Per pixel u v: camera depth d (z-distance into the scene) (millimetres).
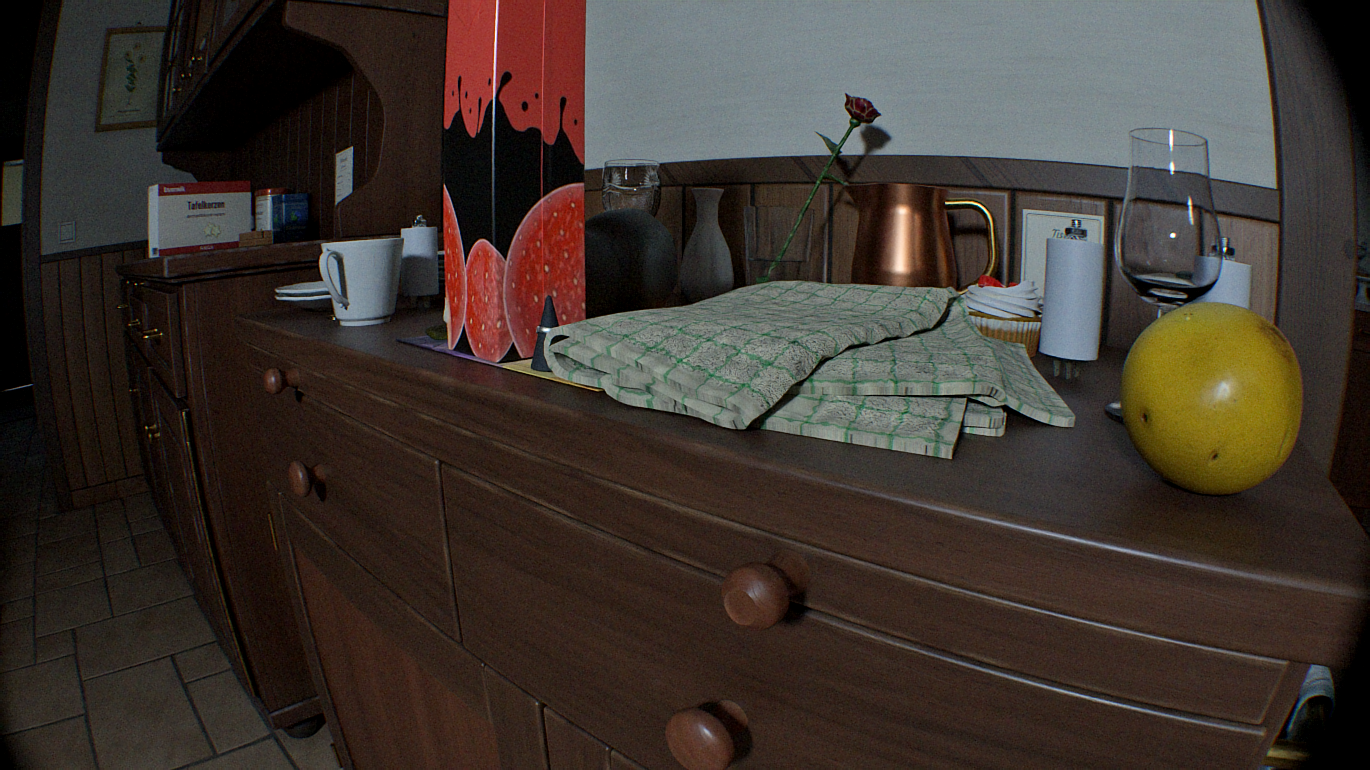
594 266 468
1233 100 380
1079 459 220
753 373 269
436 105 1084
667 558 291
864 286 406
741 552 254
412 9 991
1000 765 195
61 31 1453
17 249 3553
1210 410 151
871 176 637
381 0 941
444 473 405
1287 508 152
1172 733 150
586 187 899
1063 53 484
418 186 1091
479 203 371
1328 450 353
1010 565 176
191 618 1356
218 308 844
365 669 626
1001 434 251
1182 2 387
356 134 1312
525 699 394
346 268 536
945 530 189
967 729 204
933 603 203
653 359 291
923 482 205
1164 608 143
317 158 1477
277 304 921
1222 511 160
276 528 737
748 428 266
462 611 425
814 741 251
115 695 987
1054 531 166
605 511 301
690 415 281
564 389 329
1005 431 258
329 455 544
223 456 877
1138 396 178
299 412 586
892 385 263
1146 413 175
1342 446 1530
